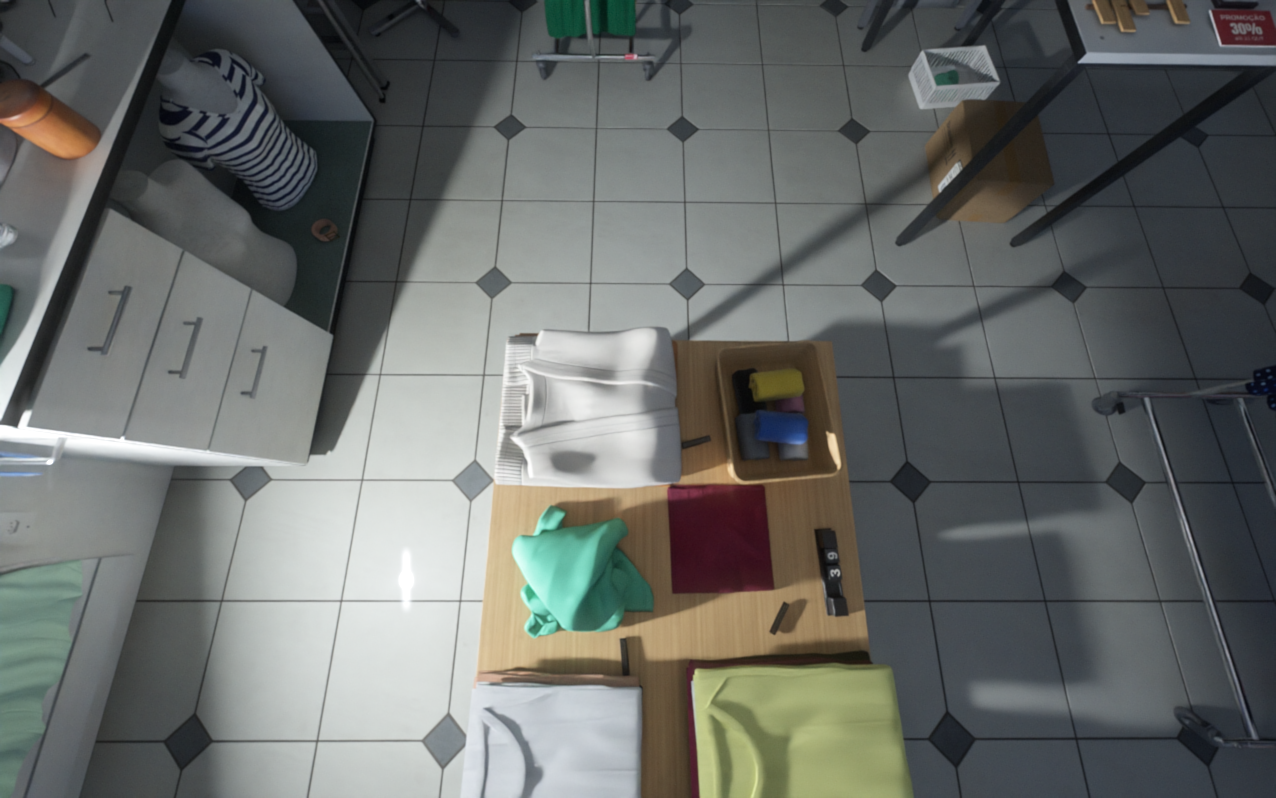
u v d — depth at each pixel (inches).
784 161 78.15
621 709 27.91
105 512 54.41
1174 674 56.84
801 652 30.73
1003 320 70.21
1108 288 71.99
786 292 71.12
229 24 59.96
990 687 56.20
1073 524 61.79
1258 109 82.65
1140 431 65.54
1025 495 62.80
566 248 72.84
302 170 68.51
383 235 73.11
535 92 81.75
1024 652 57.34
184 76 53.25
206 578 58.60
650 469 28.46
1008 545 60.91
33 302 32.99
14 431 32.86
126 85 38.71
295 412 56.95
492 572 31.91
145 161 58.20
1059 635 57.93
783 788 25.62
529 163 77.39
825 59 84.79
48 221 34.90
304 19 59.32
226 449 47.40
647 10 87.77
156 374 40.46
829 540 31.69
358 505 61.41
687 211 75.07
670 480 29.02
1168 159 79.24
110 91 38.50
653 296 70.64
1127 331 69.94
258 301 51.30
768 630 31.08
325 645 56.62
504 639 30.74
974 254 73.44
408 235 73.17
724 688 26.96
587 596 28.90
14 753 42.78
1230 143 80.39
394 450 63.49
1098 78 84.28
